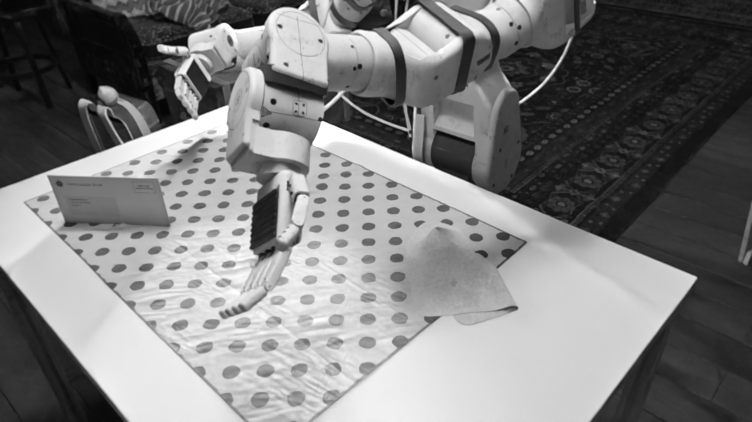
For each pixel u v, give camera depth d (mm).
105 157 1397
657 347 1039
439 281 975
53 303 969
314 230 1121
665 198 2538
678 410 1639
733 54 3979
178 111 2891
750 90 3465
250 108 649
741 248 2134
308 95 694
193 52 1381
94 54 3417
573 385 801
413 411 772
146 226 1148
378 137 3086
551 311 921
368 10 1415
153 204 1119
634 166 2758
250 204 1205
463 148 1337
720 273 2118
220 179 1293
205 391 809
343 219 1150
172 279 1011
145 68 3114
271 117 667
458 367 832
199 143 1444
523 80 3699
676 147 2903
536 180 2675
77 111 3497
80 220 1160
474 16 891
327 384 812
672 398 1672
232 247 1083
